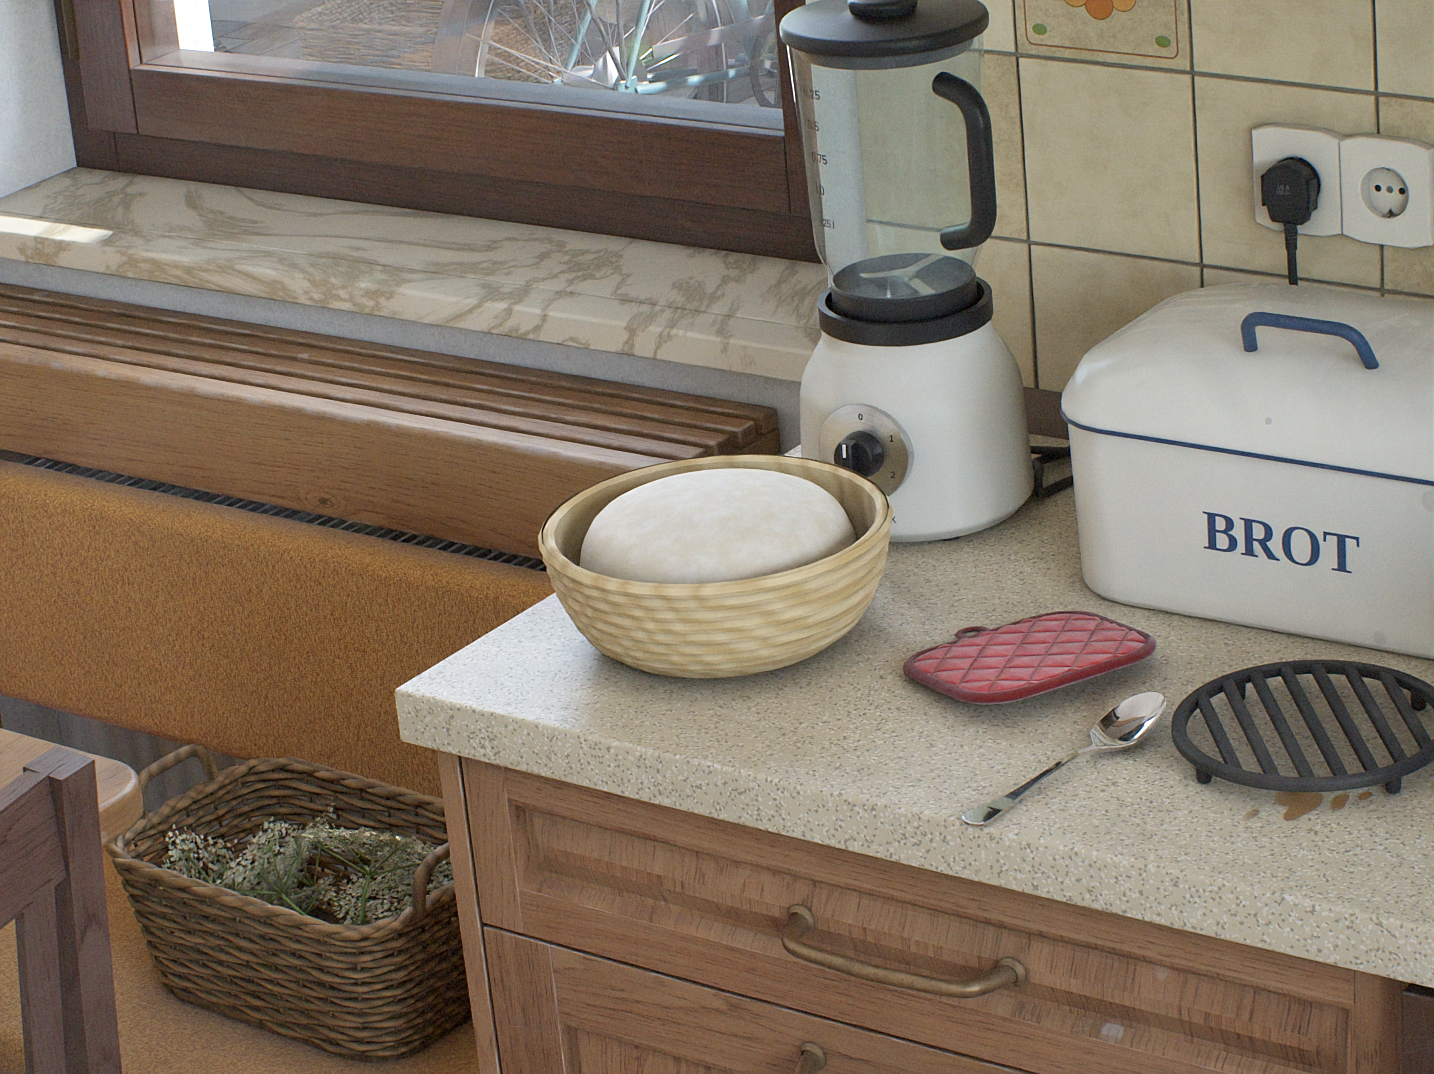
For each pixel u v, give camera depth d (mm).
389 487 3029
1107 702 2342
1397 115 2530
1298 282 2630
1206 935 2159
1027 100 2711
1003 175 2749
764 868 2364
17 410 3280
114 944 3046
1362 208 2560
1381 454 2311
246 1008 2885
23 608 3328
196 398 3130
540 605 2570
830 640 2423
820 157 2532
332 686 3113
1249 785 2185
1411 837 2130
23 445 3293
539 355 3108
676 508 2434
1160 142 2655
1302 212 2568
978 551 2592
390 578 3022
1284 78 2573
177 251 3271
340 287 3148
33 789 2321
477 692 2442
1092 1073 2253
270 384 3123
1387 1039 2107
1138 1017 2221
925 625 2481
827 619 2404
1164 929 2177
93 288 3414
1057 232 2739
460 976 2849
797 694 2395
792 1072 2409
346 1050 2826
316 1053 2849
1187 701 2289
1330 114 2561
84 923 2387
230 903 2813
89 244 3322
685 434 2918
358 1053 2823
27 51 3494
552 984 2515
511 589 2950
